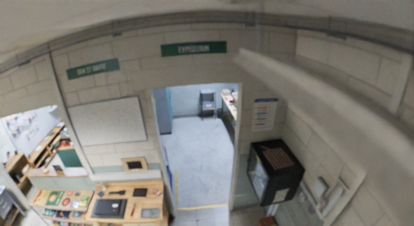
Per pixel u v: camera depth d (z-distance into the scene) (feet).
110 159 7.009
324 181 4.489
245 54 2.670
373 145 0.687
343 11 1.881
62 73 4.904
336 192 3.874
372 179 0.618
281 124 6.921
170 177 11.515
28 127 11.869
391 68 2.023
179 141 15.823
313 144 5.061
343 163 3.735
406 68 1.626
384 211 2.290
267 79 1.853
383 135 0.633
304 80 1.333
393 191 0.496
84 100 5.546
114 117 5.998
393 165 0.547
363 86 2.864
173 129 17.576
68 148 10.440
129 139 6.541
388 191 0.519
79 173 7.412
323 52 3.991
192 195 10.851
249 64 2.399
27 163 10.758
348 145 0.822
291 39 5.122
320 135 4.685
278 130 7.066
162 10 3.669
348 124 0.878
